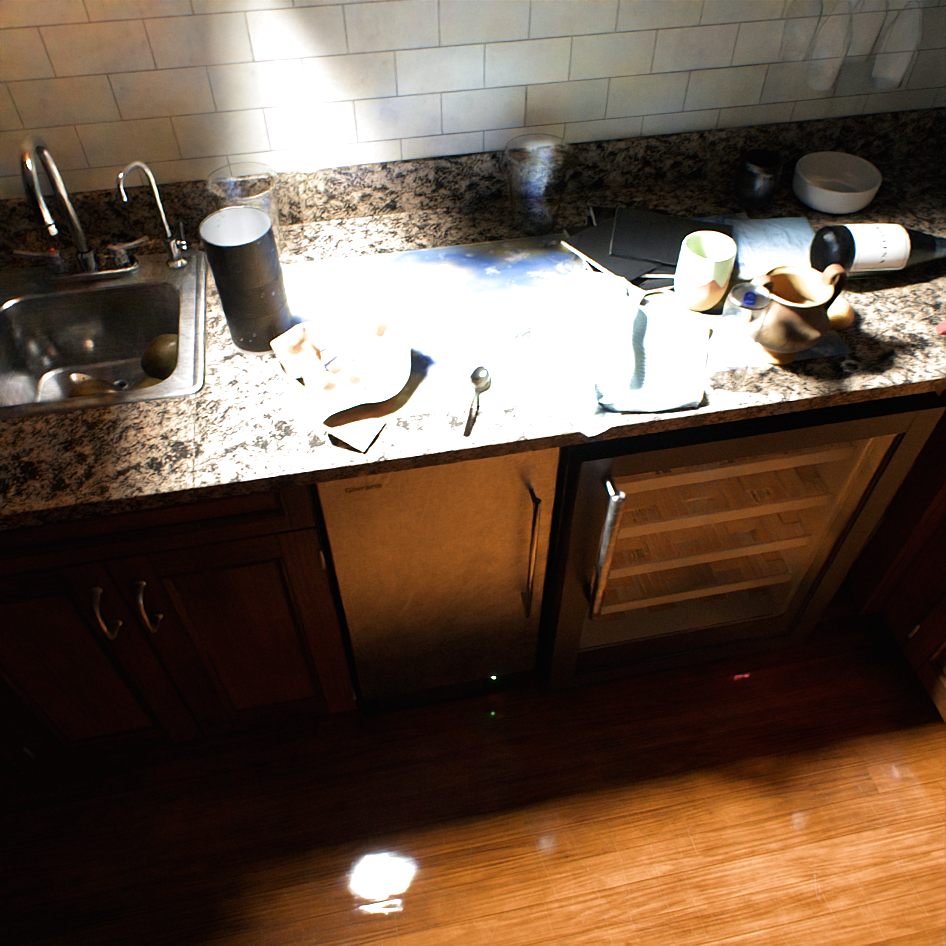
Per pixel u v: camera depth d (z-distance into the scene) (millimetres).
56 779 1770
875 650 1979
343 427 1171
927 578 1739
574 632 1611
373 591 1450
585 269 1437
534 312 1365
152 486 1120
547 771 1785
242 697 1650
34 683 1466
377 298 1391
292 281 1422
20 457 1154
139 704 1591
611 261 1411
